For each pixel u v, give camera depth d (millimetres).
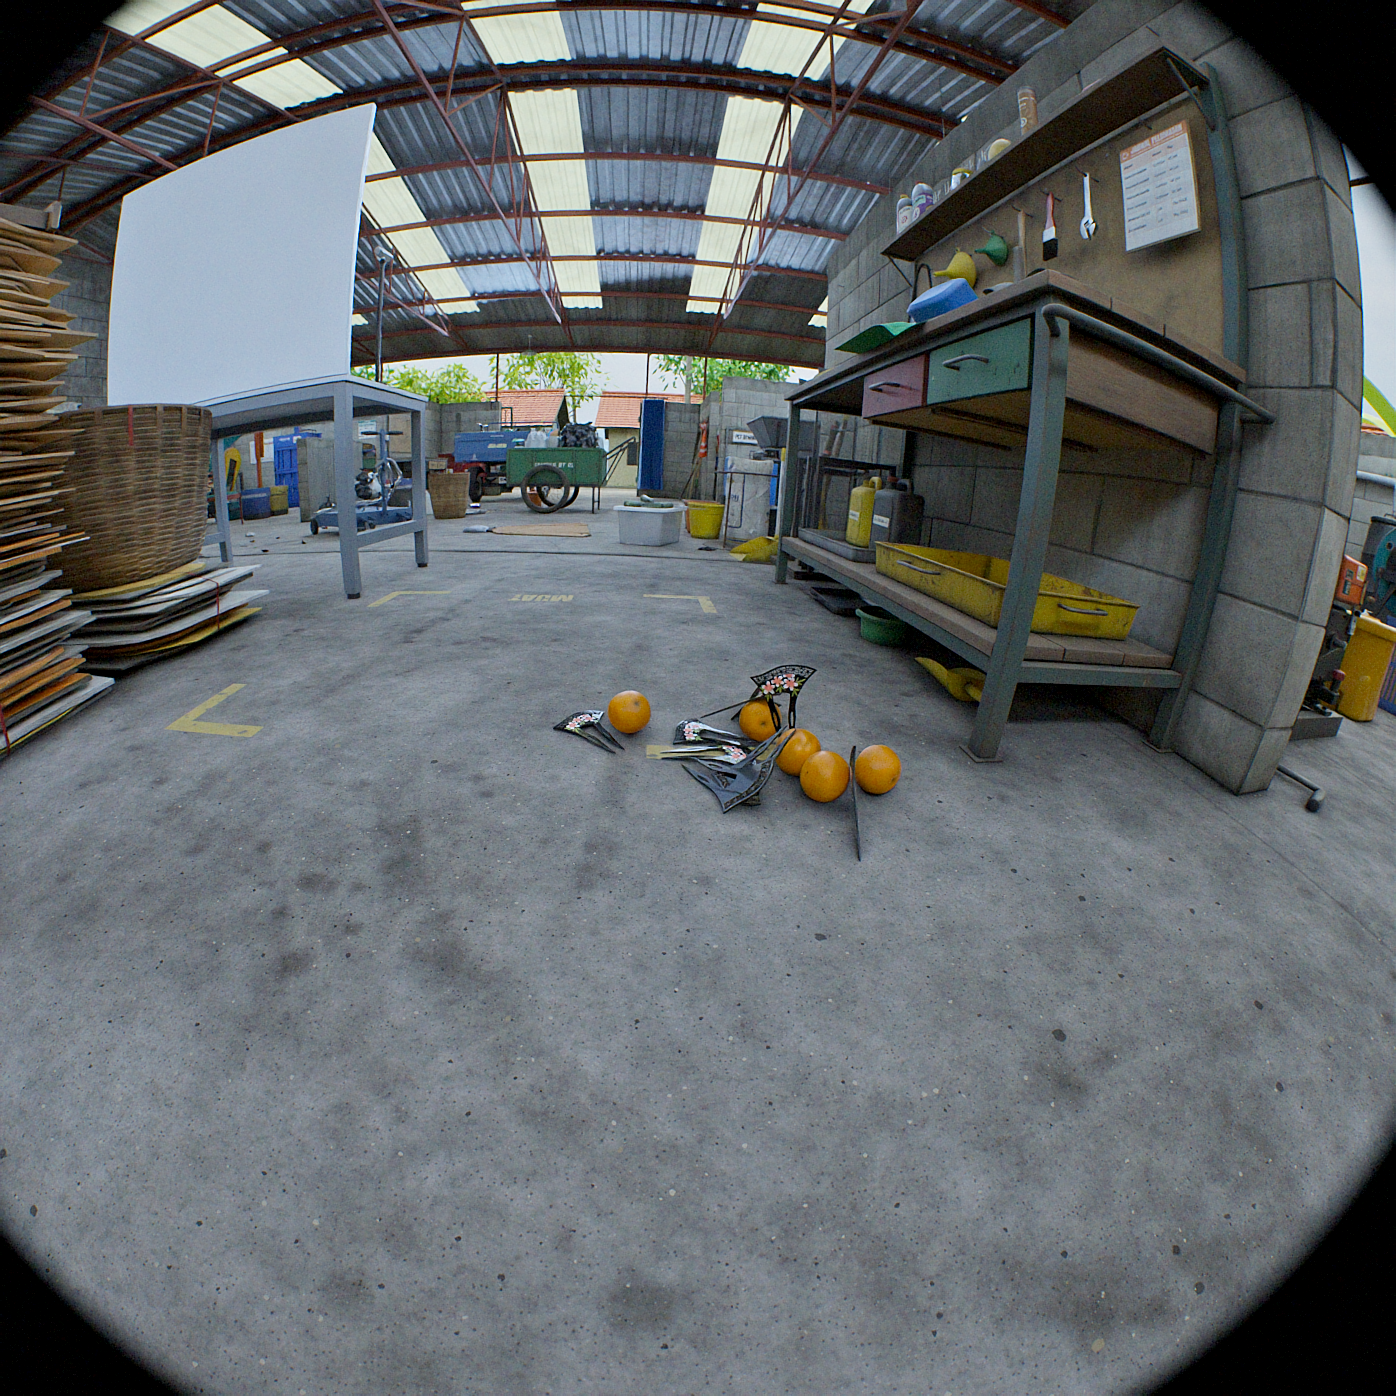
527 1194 250
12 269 407
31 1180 118
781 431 5003
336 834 581
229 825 560
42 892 362
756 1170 274
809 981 436
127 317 1227
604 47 2745
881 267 2128
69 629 736
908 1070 341
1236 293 520
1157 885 507
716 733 883
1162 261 672
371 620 1474
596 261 6797
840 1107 317
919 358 998
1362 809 572
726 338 9493
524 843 608
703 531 3698
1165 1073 278
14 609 604
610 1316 179
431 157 4151
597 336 9558
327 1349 123
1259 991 317
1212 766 749
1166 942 418
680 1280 202
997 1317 149
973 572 1437
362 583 1986
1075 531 1169
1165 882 510
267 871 500
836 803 715
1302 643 569
